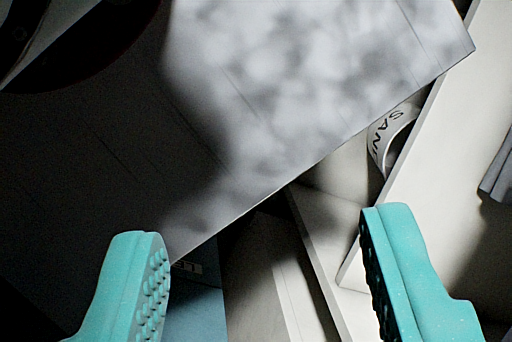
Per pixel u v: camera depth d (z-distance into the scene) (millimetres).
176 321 566
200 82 324
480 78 559
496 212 640
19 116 314
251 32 315
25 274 363
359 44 328
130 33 262
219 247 1100
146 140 335
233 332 886
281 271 807
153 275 110
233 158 349
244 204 364
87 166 336
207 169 349
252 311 826
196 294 629
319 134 350
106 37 261
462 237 648
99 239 360
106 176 341
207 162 347
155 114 328
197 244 372
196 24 308
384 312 91
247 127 341
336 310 608
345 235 817
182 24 307
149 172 344
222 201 361
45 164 331
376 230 106
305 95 337
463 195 621
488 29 535
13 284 365
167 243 369
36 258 359
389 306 89
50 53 257
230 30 313
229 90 329
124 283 100
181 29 308
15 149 323
